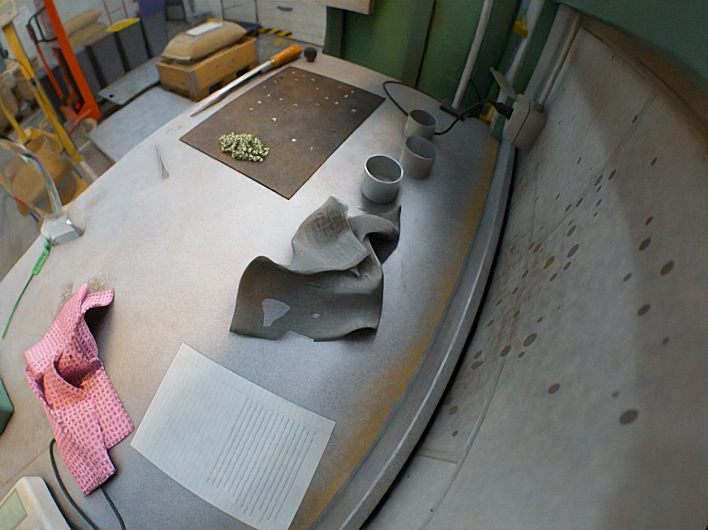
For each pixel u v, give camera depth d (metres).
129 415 0.280
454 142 0.526
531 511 0.060
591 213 0.127
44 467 0.224
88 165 1.873
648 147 0.068
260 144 0.504
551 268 0.163
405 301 0.352
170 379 0.305
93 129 1.990
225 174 0.478
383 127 0.544
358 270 0.361
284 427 0.279
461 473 0.130
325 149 0.501
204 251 0.399
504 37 0.450
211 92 2.244
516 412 0.120
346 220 0.383
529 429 0.099
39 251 0.409
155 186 0.473
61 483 0.216
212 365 0.316
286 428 0.278
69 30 2.556
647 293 0.056
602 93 0.133
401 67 0.735
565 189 0.182
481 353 0.220
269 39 3.002
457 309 0.299
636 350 0.052
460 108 0.584
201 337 0.334
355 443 0.267
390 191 0.415
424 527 0.118
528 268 0.208
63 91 2.148
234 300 0.359
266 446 0.268
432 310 0.343
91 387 0.290
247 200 0.445
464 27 0.520
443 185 0.458
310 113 0.565
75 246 0.411
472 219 0.419
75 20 2.545
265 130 0.536
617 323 0.071
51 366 0.241
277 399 0.295
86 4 2.902
